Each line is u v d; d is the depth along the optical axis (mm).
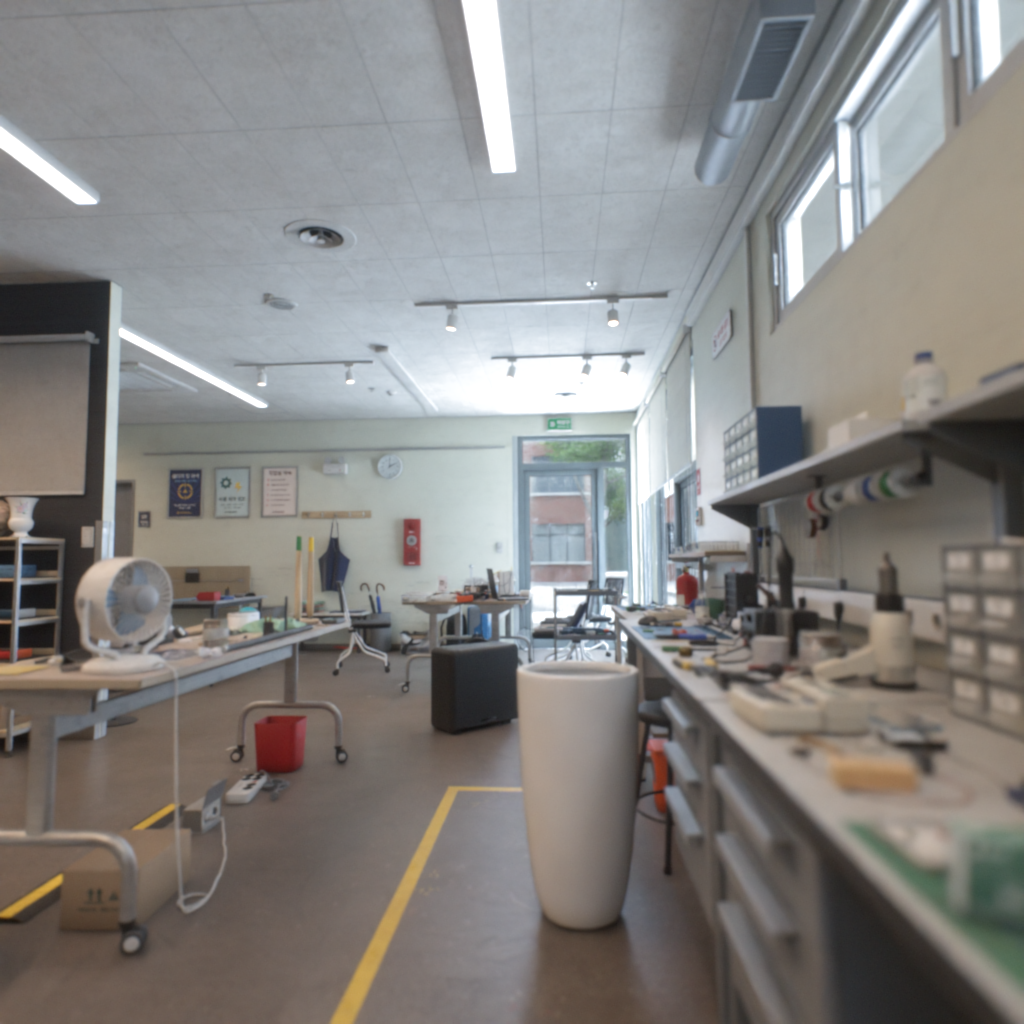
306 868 2291
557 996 1609
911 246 1770
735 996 1183
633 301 4620
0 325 4266
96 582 1910
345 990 1639
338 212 3426
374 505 8192
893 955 763
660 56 2393
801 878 826
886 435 1394
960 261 1557
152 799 2985
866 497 1626
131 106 2637
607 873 1876
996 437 1239
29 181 3148
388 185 3186
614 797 1881
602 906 1881
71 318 4235
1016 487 1306
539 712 1913
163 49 2349
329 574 8047
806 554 2544
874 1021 760
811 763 884
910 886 548
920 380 1423
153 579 2034
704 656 1880
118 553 8506
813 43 2344
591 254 3911
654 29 2273
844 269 2180
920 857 576
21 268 4059
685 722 1461
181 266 4036
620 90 2561
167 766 3470
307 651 7978
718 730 1132
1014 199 1374
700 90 2566
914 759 851
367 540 8166
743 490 2479
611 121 2739
